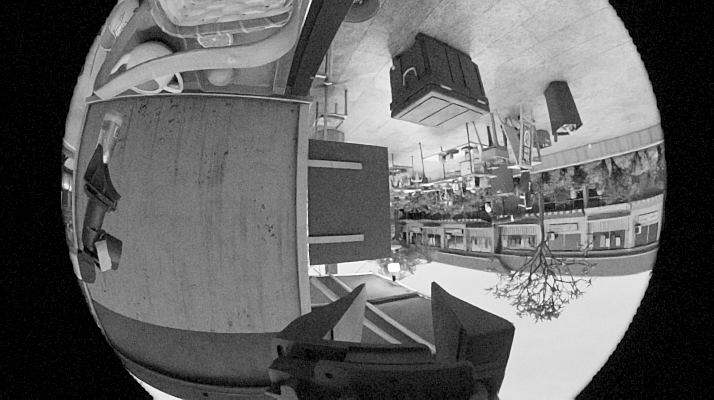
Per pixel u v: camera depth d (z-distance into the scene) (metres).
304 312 0.618
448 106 1.391
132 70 0.086
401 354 0.062
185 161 0.545
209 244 0.546
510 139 2.388
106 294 0.313
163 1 0.127
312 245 0.679
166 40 0.272
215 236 0.558
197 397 0.346
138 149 0.471
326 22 0.338
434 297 0.124
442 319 0.101
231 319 0.530
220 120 0.606
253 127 0.650
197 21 0.182
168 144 0.523
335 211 0.727
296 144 0.702
